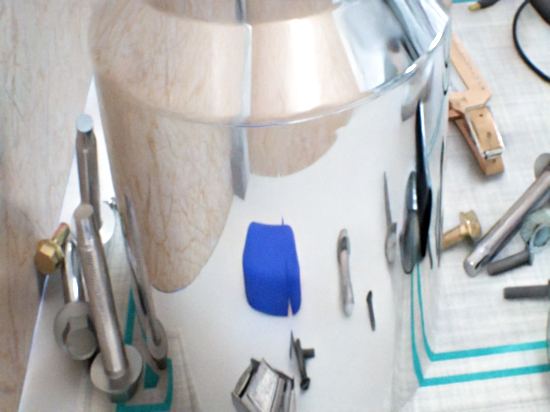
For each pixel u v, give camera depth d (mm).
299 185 317
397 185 338
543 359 425
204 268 344
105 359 415
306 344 358
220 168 315
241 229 328
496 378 420
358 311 357
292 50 305
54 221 523
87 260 382
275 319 350
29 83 485
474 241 490
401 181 339
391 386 394
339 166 318
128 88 321
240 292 344
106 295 395
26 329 452
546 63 617
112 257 503
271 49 305
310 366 365
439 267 408
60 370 445
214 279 345
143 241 361
